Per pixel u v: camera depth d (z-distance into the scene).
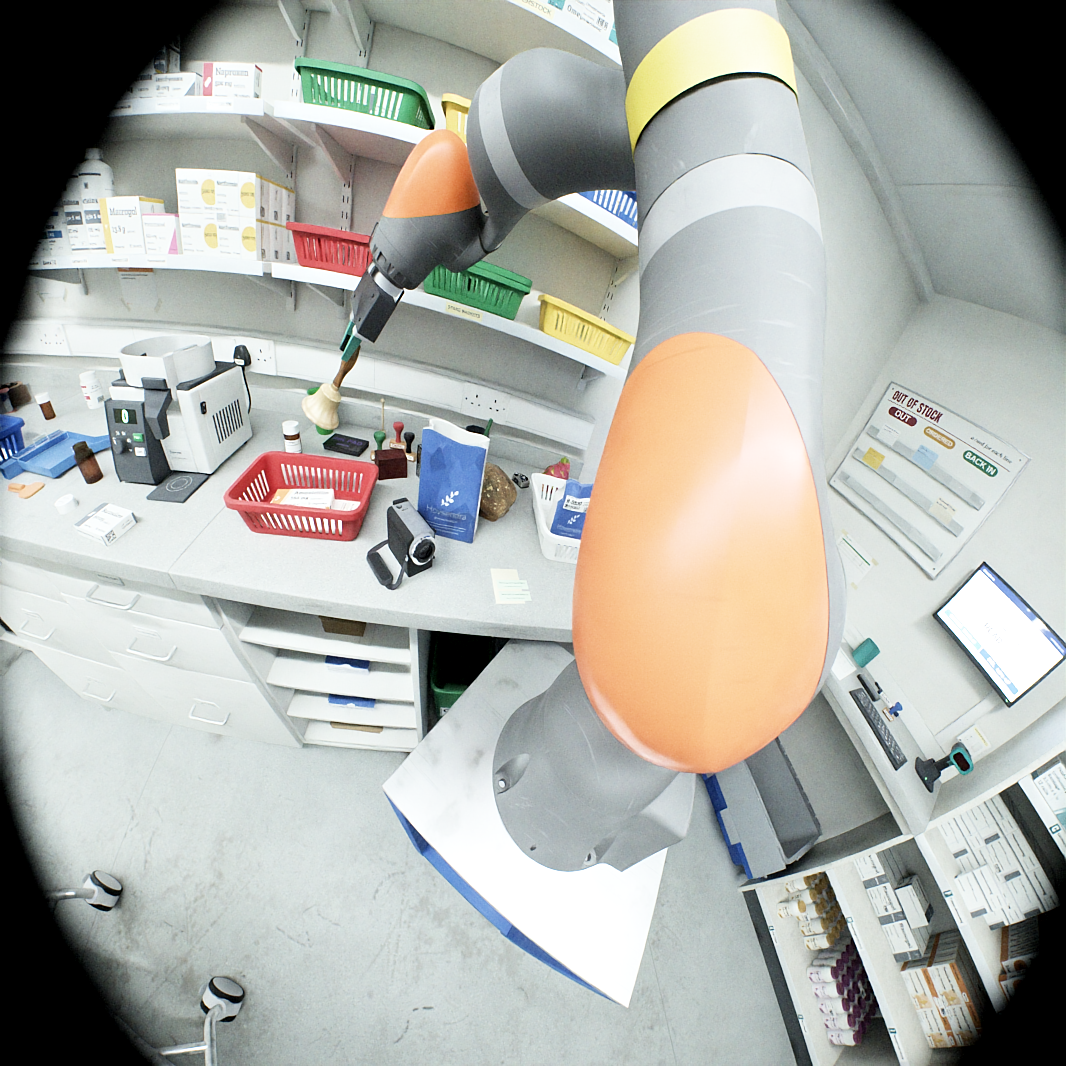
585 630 0.147
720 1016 0.675
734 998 0.722
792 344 0.103
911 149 0.359
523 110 0.181
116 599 0.331
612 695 0.132
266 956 0.469
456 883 0.693
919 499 0.822
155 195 0.295
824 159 0.507
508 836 0.337
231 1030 0.312
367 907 0.675
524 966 0.708
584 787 0.253
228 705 0.600
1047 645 0.379
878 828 0.715
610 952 0.272
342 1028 0.441
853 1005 0.547
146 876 0.403
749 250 0.109
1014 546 0.513
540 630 0.551
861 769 0.934
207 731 0.675
